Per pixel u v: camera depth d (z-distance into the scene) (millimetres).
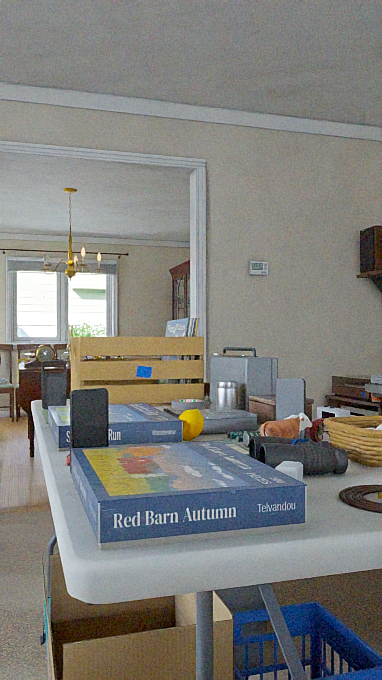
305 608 1526
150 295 8289
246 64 3076
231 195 3718
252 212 3759
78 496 856
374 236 3730
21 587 2306
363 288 3988
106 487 688
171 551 628
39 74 3184
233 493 673
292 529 697
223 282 3700
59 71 3149
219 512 668
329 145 3919
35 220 6940
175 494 655
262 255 3777
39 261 7821
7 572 2458
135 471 773
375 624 1995
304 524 720
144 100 3502
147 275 8278
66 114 3427
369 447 1052
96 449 935
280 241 3814
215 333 3683
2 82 3269
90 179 5218
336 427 1131
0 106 3322
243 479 726
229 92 3419
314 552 658
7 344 7625
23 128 3358
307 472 975
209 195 3676
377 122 3890
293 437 1169
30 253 7824
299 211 3854
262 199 3779
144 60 3030
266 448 969
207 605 818
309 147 3877
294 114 3750
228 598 1661
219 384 1773
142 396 2062
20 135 3353
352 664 1368
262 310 3775
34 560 2594
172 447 952
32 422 4959
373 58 3015
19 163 4750
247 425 1467
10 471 4411
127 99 3479
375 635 1920
